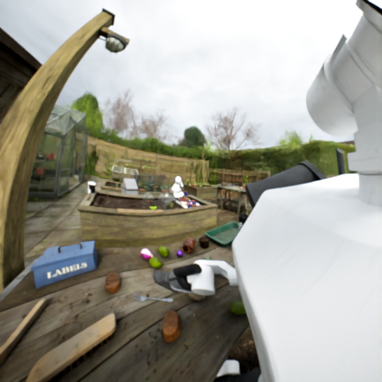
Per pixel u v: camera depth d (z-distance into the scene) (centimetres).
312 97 9.9
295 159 706.9
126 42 34.8
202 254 56.1
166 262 36.0
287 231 5.7
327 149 734.8
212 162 1035.7
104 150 314.4
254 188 21.6
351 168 5.8
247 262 5.3
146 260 28.9
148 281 16.1
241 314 13.3
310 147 682.6
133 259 23.5
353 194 6.7
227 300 21.3
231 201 372.0
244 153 925.3
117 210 77.0
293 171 24.3
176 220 150.3
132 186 190.9
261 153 832.2
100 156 288.6
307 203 7.0
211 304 17.1
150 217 116.7
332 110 8.0
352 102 6.6
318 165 660.5
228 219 287.1
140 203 148.8
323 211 5.3
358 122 6.2
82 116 123.3
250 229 8.4
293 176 23.0
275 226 6.8
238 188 367.0
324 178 20.7
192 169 776.8
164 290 15.9
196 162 811.9
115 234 58.3
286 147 774.0
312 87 9.8
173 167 663.2
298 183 21.7
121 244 58.5
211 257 55.0
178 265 37.9
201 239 67.0
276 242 5.5
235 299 22.6
